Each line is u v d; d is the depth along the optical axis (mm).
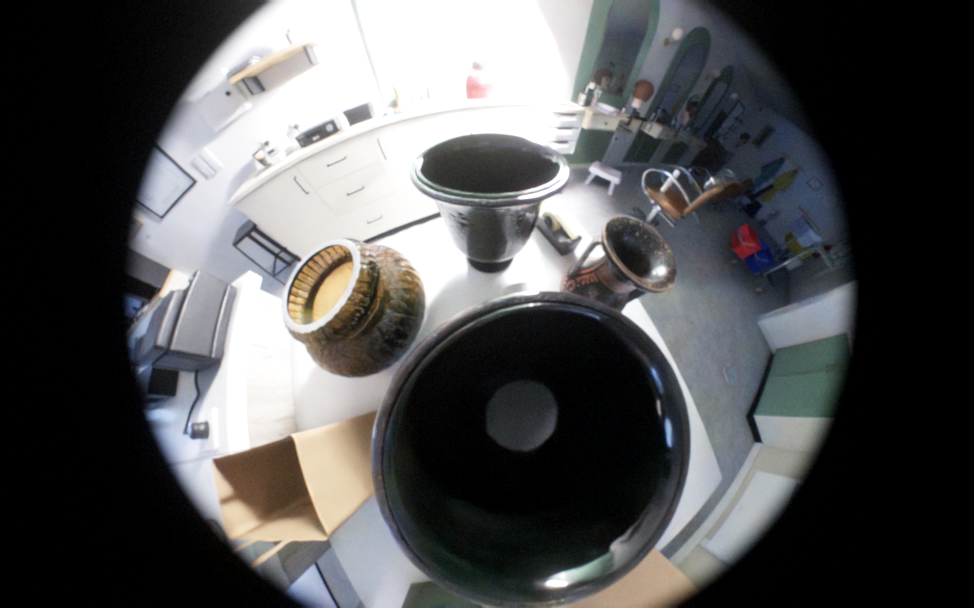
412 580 126
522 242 308
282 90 429
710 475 186
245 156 547
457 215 229
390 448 82
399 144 858
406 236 1453
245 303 235
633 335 113
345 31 361
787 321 729
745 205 2238
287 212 796
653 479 77
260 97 377
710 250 1509
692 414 265
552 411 242
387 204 1178
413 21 446
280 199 708
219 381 147
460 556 58
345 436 162
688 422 82
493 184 359
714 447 649
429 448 116
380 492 69
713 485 171
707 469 195
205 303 151
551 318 130
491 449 210
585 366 178
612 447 129
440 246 466
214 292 173
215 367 156
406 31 484
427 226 1501
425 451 110
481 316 122
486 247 289
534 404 255
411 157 964
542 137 1142
